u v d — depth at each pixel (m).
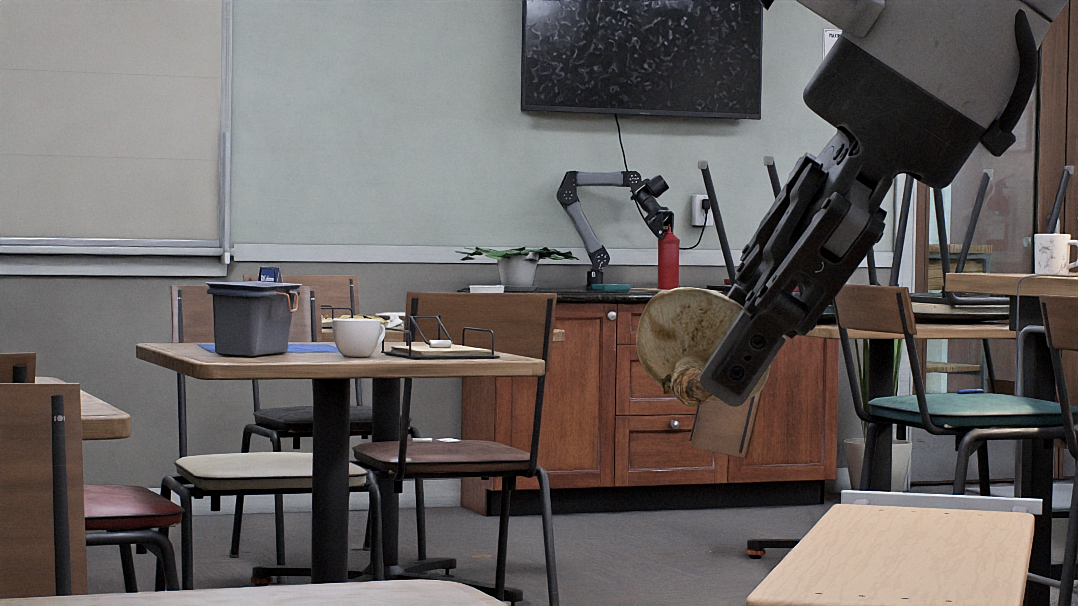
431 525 7.026
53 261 6.961
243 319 3.986
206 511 7.188
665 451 7.412
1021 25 0.845
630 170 7.729
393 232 7.404
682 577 6.033
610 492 7.430
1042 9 0.851
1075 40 8.547
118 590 5.669
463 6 7.468
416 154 7.424
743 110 7.795
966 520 3.072
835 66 0.868
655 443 7.397
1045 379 4.809
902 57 0.848
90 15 6.950
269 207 7.237
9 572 1.761
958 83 0.848
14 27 6.862
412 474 4.981
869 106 0.853
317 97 7.285
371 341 4.046
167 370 7.128
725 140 7.866
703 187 7.840
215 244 7.125
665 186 7.569
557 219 7.630
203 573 5.972
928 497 3.397
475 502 7.369
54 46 6.911
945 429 4.366
